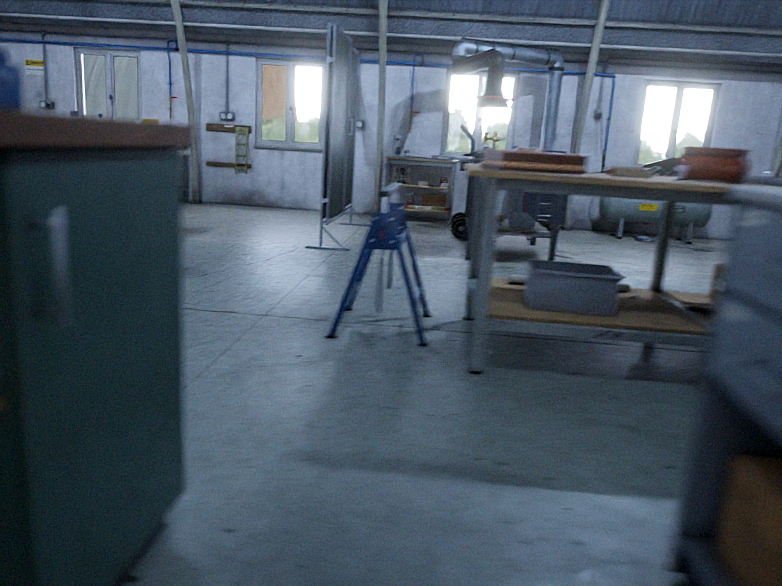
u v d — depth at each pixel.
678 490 1.912
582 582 1.472
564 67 8.003
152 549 1.491
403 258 3.036
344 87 5.995
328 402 2.388
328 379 2.616
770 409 1.116
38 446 0.957
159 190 1.292
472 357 2.774
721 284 1.349
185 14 7.736
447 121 8.322
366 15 7.531
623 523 1.721
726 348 1.302
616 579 1.490
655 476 1.988
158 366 1.355
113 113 8.663
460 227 6.856
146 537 1.364
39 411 0.952
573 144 8.200
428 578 1.452
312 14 7.587
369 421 2.248
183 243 5.534
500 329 2.740
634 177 2.772
